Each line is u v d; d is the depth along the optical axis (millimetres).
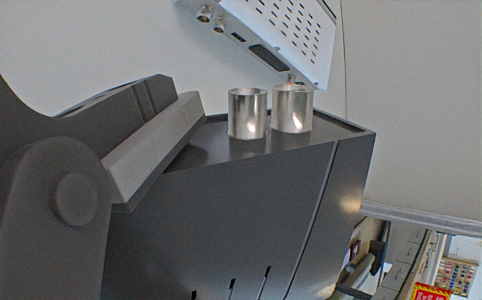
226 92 230
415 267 1591
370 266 2851
